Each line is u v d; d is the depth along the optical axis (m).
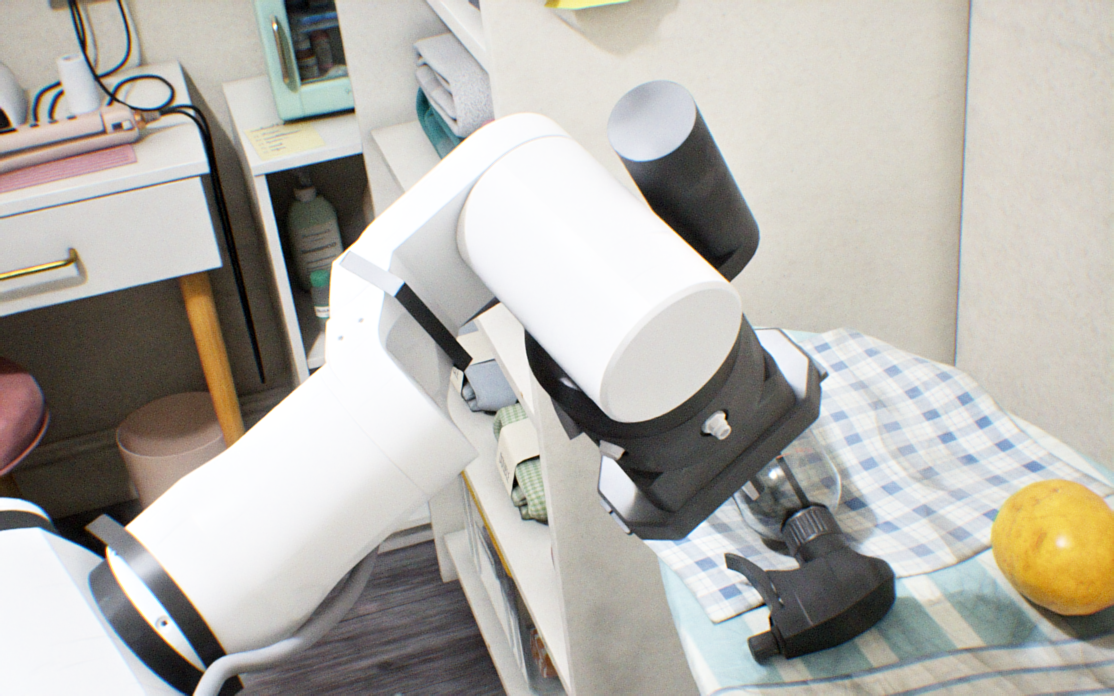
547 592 1.622
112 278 1.959
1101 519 0.804
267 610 0.544
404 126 1.936
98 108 2.127
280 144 2.063
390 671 2.169
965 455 1.001
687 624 0.891
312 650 2.228
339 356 0.552
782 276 1.228
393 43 1.891
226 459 0.556
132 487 2.608
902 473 0.992
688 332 0.535
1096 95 1.029
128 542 0.542
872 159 1.199
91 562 0.574
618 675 1.392
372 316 0.554
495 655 2.039
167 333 2.507
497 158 0.565
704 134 0.549
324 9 2.117
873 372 1.096
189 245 1.967
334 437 0.540
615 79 1.101
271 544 0.538
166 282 2.463
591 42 1.081
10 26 2.200
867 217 1.224
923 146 1.206
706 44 1.108
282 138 2.082
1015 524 0.836
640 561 1.332
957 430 1.027
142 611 0.535
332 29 2.226
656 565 1.340
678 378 0.552
